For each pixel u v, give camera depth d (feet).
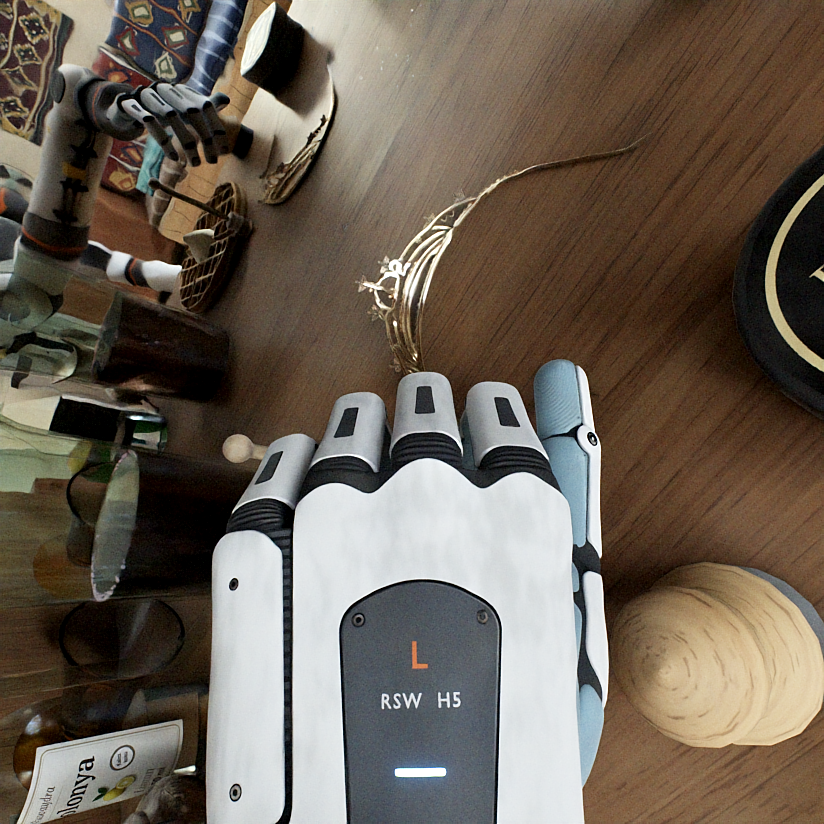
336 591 0.305
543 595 0.303
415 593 0.300
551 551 0.319
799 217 0.433
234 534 0.334
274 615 0.302
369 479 0.350
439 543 0.317
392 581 0.307
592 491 0.420
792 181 0.444
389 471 0.352
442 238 0.983
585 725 0.295
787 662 0.399
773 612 0.418
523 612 0.297
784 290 0.429
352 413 0.449
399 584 0.305
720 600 0.390
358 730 0.266
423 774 0.253
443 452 0.352
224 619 0.309
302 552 0.320
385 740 0.263
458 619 0.293
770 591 0.432
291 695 0.283
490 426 0.407
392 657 0.283
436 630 0.288
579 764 0.268
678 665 0.355
